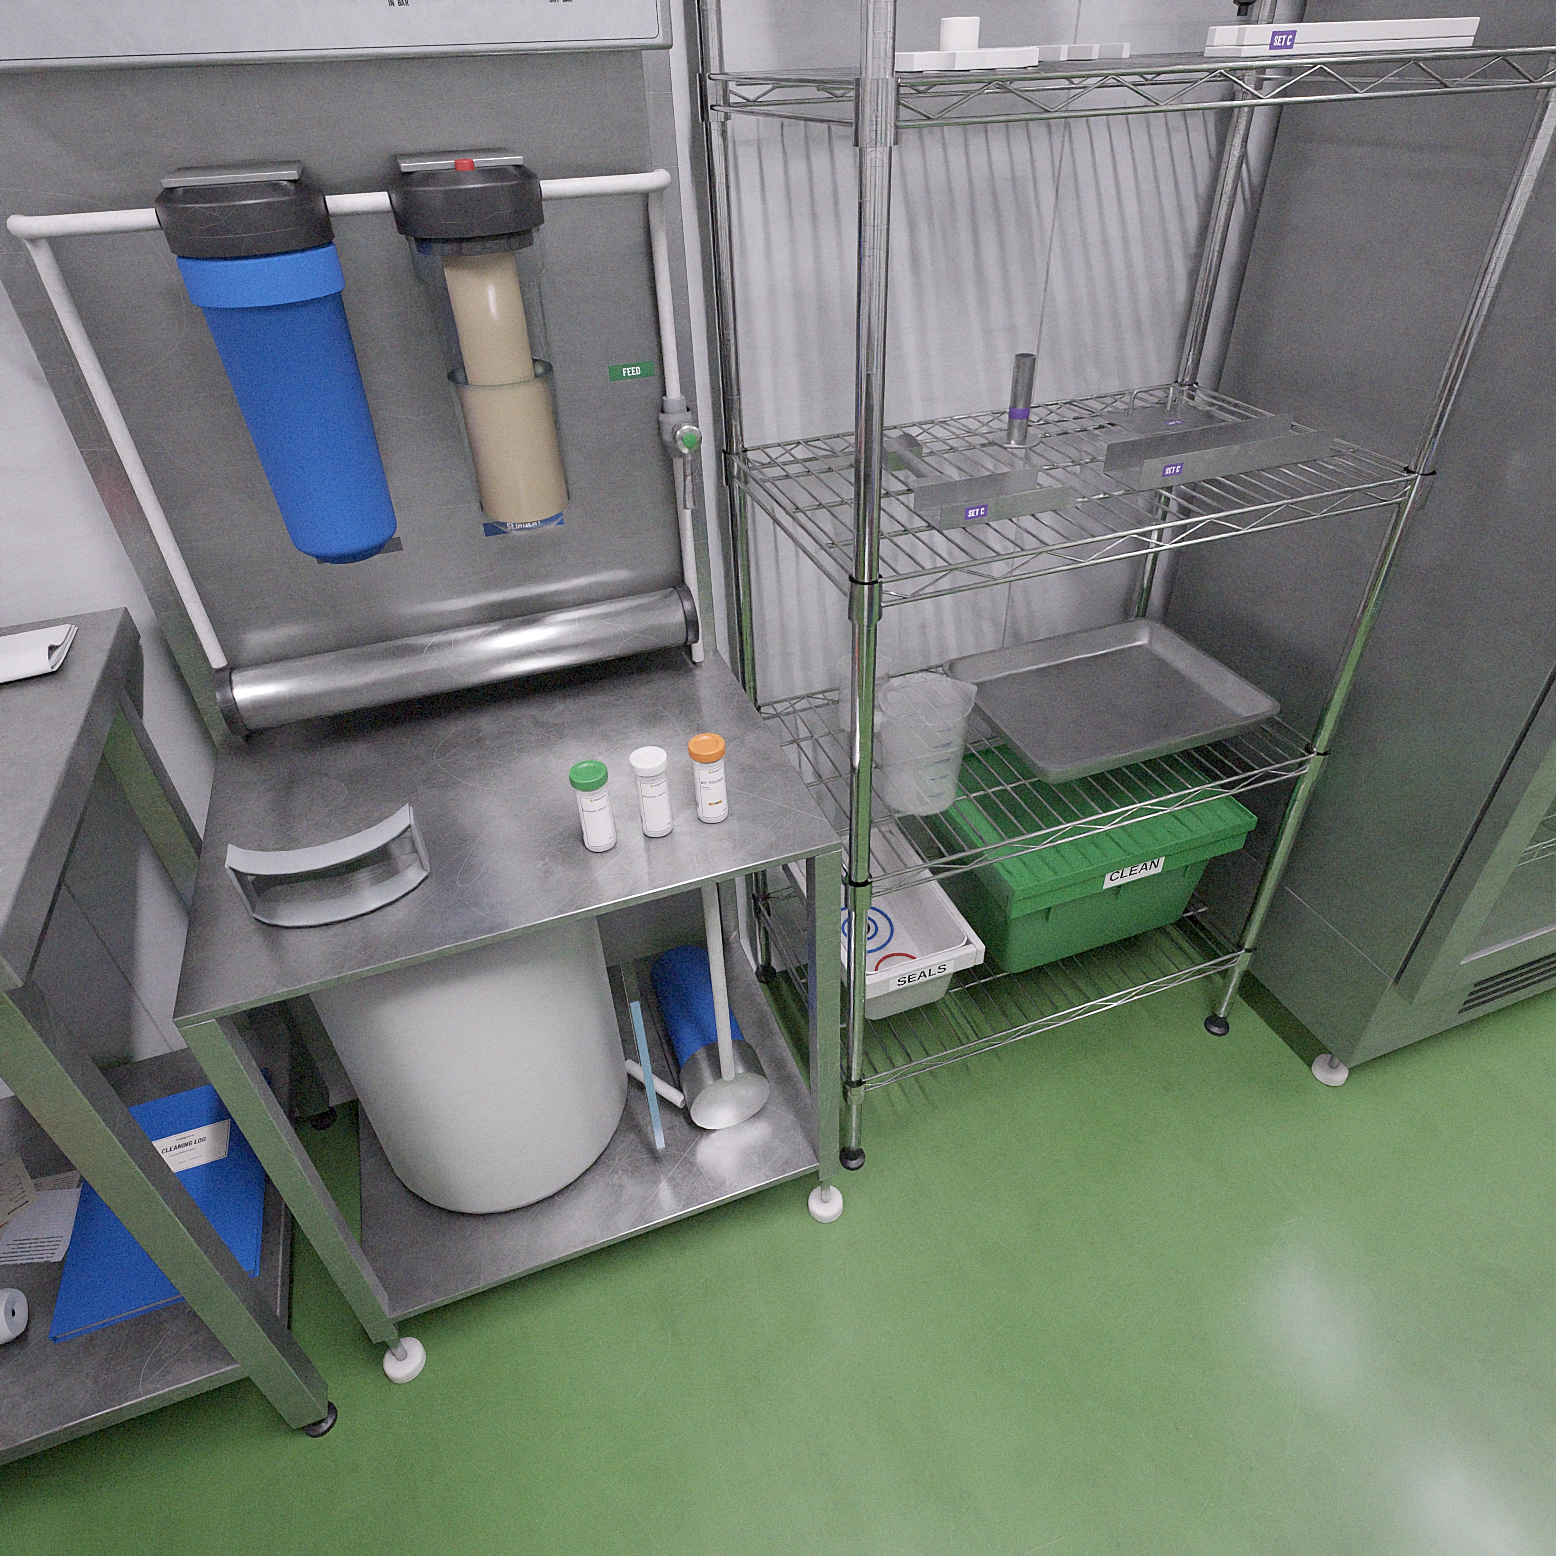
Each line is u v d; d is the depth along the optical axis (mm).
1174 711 1397
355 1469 1179
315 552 940
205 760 1249
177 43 715
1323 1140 1489
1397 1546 1089
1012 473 1053
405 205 818
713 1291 1335
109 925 1331
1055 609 1607
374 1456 1189
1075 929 1486
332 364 857
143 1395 1049
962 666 1459
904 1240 1384
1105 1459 1164
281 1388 1122
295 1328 1312
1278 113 1267
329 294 831
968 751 1721
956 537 1460
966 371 1316
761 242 1136
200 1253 951
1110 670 1492
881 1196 1438
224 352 835
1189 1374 1235
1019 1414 1205
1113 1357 1253
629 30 804
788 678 1497
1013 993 1736
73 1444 1209
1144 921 1546
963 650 1587
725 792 1008
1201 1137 1499
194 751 1238
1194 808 1469
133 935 1352
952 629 1555
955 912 1439
